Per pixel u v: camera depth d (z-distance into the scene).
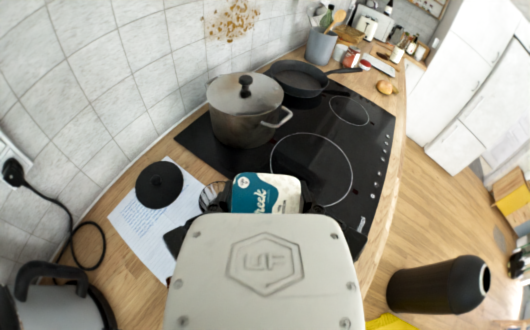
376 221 0.387
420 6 1.088
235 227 0.110
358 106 0.601
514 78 0.495
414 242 1.246
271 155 0.446
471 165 1.945
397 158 0.501
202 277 0.078
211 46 0.411
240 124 0.373
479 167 1.976
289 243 0.100
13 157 0.113
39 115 0.147
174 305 0.064
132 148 0.382
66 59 0.148
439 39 1.032
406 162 1.719
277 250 0.095
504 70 0.557
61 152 0.214
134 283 0.267
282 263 0.087
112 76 0.245
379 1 1.359
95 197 0.333
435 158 1.731
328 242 0.099
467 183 1.709
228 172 0.411
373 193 0.418
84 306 0.171
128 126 0.341
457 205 1.491
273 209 0.173
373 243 0.358
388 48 1.179
